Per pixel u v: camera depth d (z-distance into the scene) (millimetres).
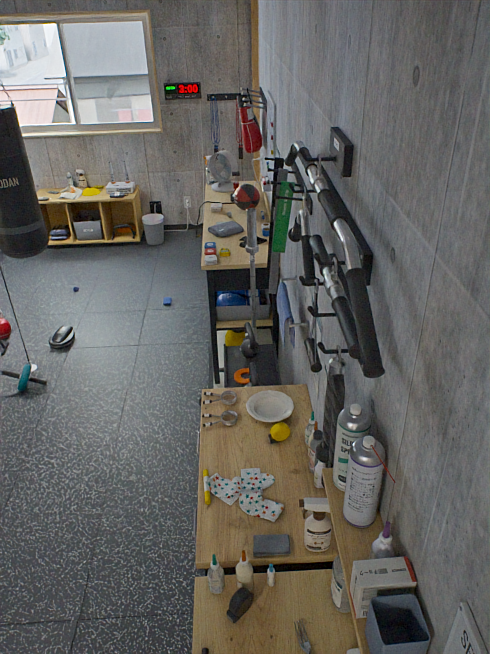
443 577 768
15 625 2208
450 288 696
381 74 953
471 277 634
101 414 3282
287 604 1384
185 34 4739
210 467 1782
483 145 589
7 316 4292
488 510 618
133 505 2702
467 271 644
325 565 1558
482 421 623
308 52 1732
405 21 817
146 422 3212
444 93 686
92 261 5110
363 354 874
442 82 691
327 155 1491
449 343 707
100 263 5069
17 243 3813
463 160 640
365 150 1085
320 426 1846
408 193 840
